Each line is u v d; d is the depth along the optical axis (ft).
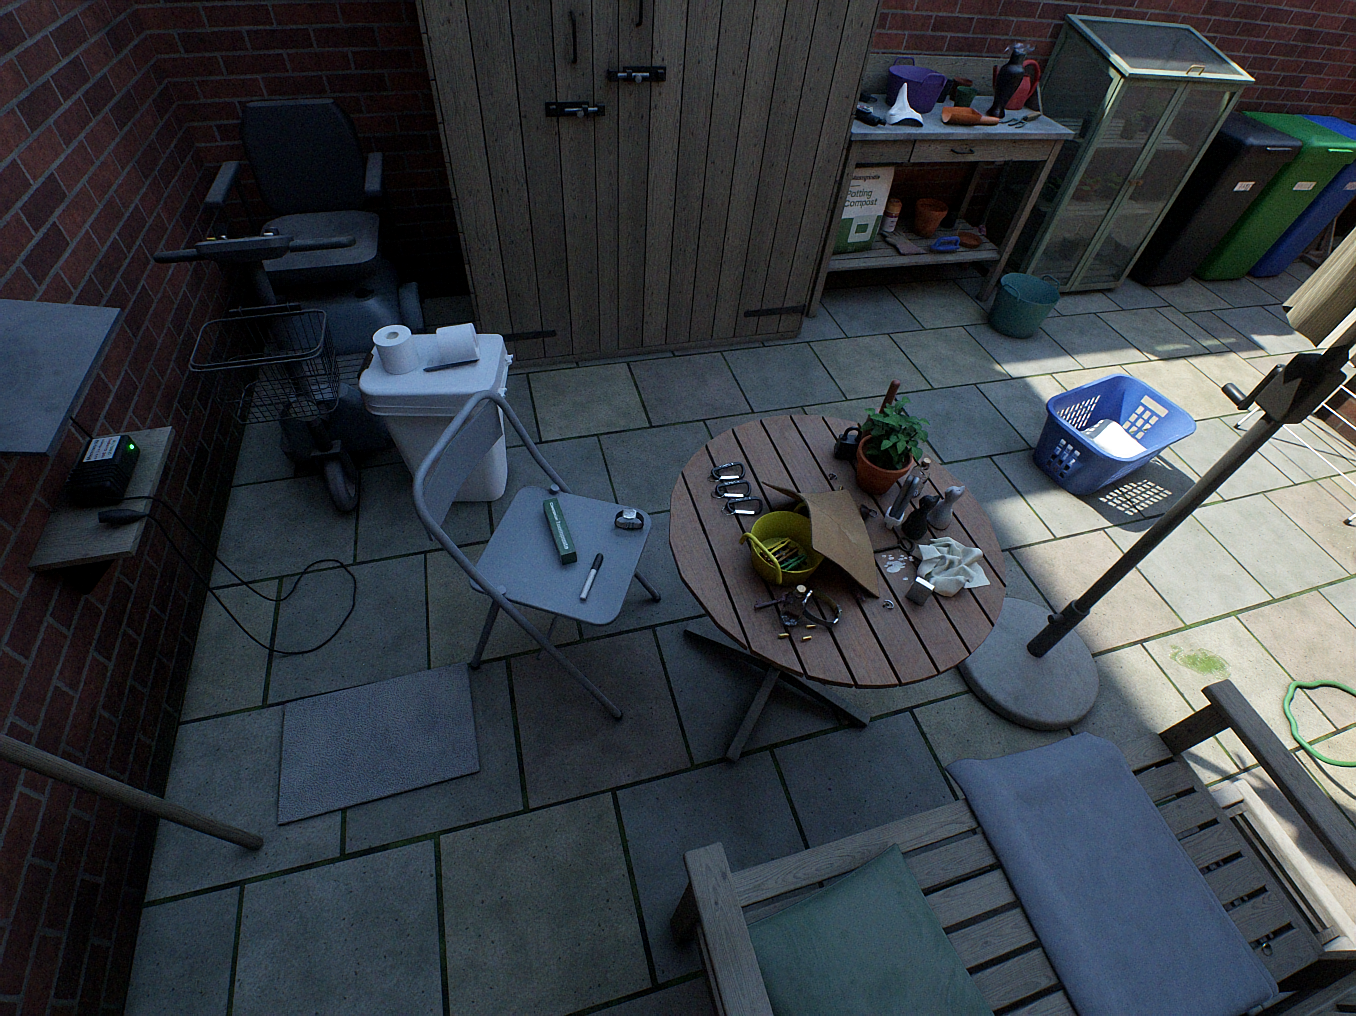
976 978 3.437
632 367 9.160
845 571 3.747
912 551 4.225
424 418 6.171
